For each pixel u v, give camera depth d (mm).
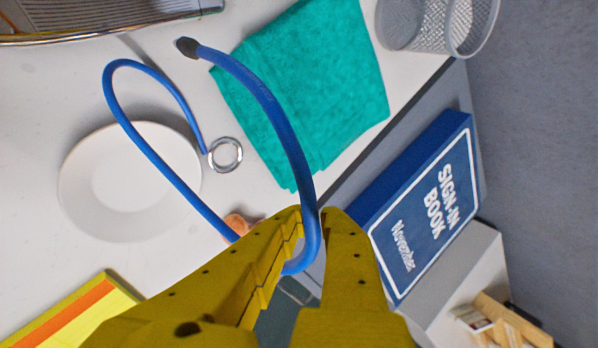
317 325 53
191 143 310
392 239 563
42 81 233
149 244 322
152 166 289
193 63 286
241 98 314
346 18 341
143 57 263
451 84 590
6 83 225
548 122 587
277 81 321
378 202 522
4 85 225
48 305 289
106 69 209
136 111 274
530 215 827
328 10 322
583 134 564
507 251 1057
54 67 234
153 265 332
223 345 50
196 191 304
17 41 203
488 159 780
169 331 54
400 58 433
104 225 274
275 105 109
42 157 248
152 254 328
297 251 511
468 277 932
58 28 209
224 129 324
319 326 53
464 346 1145
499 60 562
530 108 590
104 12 218
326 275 80
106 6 218
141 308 74
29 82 230
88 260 294
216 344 51
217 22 286
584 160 601
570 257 851
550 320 1237
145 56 263
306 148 378
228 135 329
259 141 342
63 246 278
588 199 665
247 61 302
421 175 544
